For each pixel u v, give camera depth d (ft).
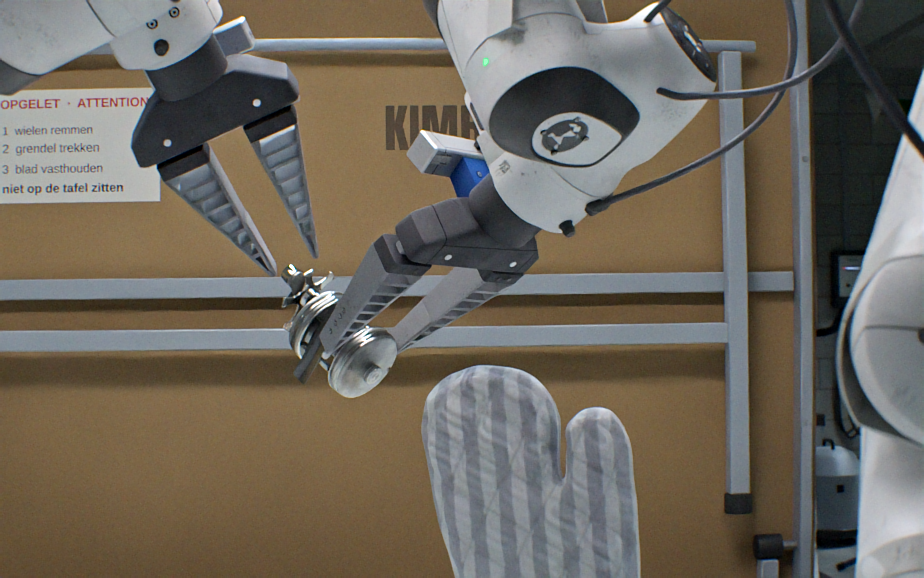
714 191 7.034
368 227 6.921
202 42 3.422
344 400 6.913
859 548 2.181
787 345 7.059
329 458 6.908
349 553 6.914
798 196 6.945
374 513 6.922
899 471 2.196
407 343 3.979
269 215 6.889
